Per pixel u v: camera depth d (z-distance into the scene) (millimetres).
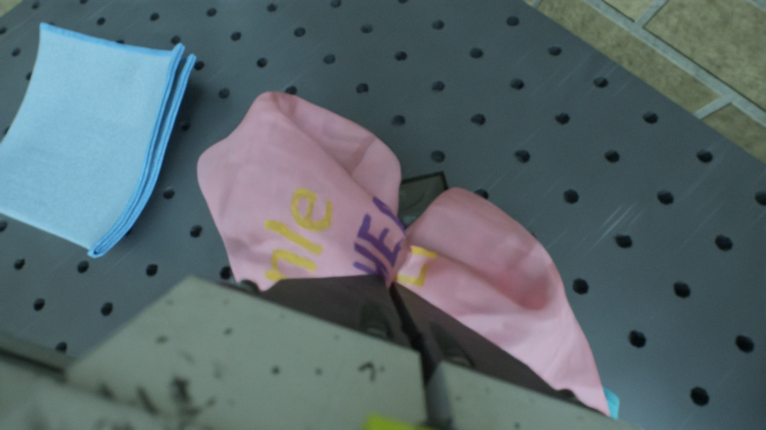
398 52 262
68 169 257
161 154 242
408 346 52
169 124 244
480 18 261
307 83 263
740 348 188
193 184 250
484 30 257
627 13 290
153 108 251
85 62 275
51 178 254
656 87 314
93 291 237
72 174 255
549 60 244
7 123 290
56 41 274
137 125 258
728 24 239
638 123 223
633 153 218
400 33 266
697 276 194
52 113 277
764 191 202
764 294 187
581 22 330
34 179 254
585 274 202
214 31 289
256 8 291
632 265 200
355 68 261
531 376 60
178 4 304
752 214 200
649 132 221
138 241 243
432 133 239
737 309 187
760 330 183
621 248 203
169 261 236
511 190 221
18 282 246
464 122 238
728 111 277
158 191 252
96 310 233
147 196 238
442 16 265
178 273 233
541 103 235
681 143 216
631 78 232
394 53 261
